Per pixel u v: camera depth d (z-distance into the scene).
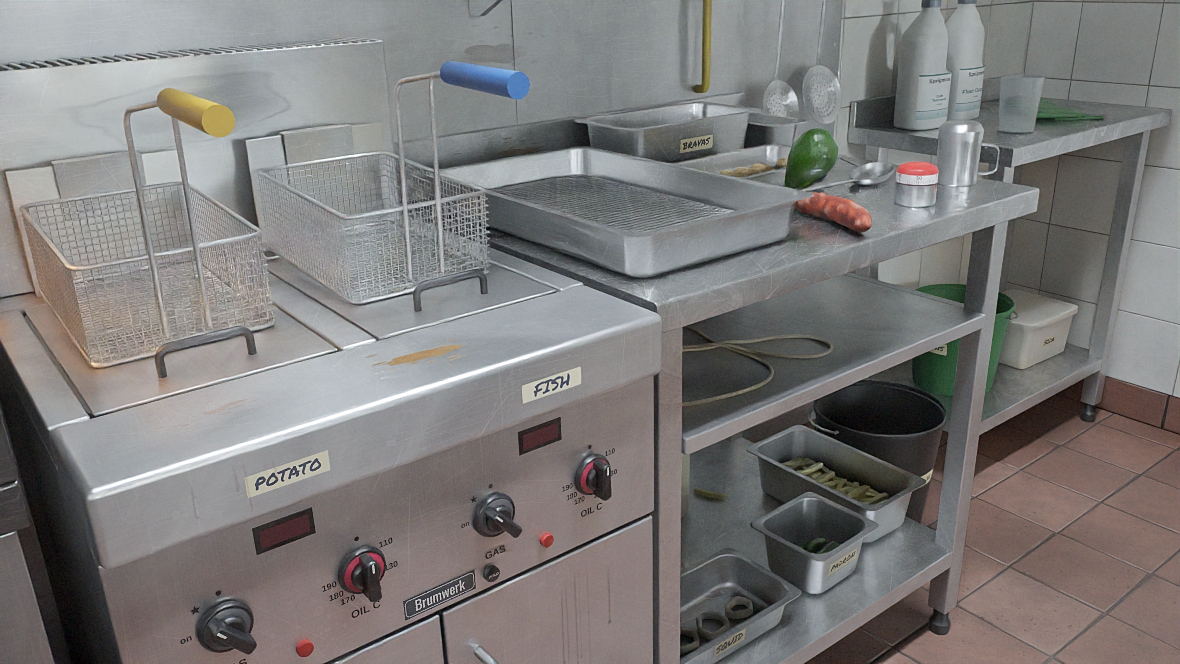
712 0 1.882
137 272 1.225
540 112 1.745
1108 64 2.526
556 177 1.634
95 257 1.196
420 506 0.953
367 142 1.382
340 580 0.909
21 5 1.218
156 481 0.763
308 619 0.908
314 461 0.845
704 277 1.181
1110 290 2.556
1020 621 1.909
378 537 0.932
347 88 1.383
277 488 0.830
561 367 0.993
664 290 1.139
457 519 0.986
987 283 1.607
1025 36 2.664
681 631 1.589
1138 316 2.622
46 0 1.233
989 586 2.017
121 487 0.748
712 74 1.979
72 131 1.183
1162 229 2.519
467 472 0.978
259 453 0.811
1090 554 2.113
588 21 1.755
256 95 1.307
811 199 1.421
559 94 1.759
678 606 1.324
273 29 1.416
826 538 1.799
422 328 1.055
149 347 1.018
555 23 1.713
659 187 1.531
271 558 0.866
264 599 0.873
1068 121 2.270
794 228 1.380
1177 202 2.474
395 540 0.945
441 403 0.912
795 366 1.438
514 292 1.152
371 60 1.394
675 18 1.879
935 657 1.820
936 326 1.574
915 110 2.197
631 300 1.134
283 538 0.866
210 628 0.824
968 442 1.716
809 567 1.655
